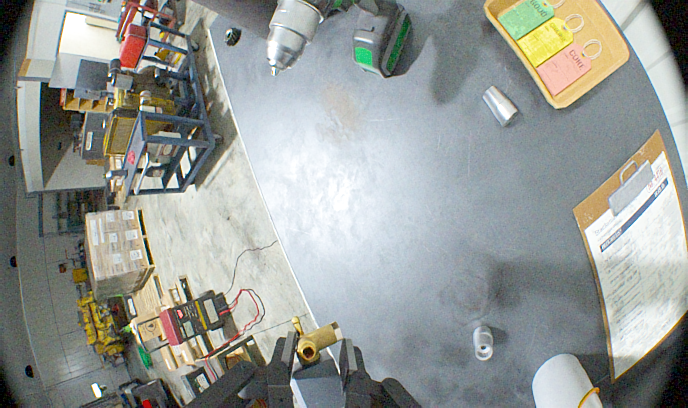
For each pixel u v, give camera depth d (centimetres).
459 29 28.7
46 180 374.2
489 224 30.0
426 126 33.2
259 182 49.7
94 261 237.5
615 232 19.5
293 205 45.7
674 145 11.2
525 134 26.3
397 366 38.0
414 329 36.2
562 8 19.2
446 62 30.5
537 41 22.5
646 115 14.4
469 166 30.8
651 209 15.3
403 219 36.1
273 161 47.4
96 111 361.3
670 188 12.5
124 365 791.5
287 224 46.8
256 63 48.4
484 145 29.4
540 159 25.6
